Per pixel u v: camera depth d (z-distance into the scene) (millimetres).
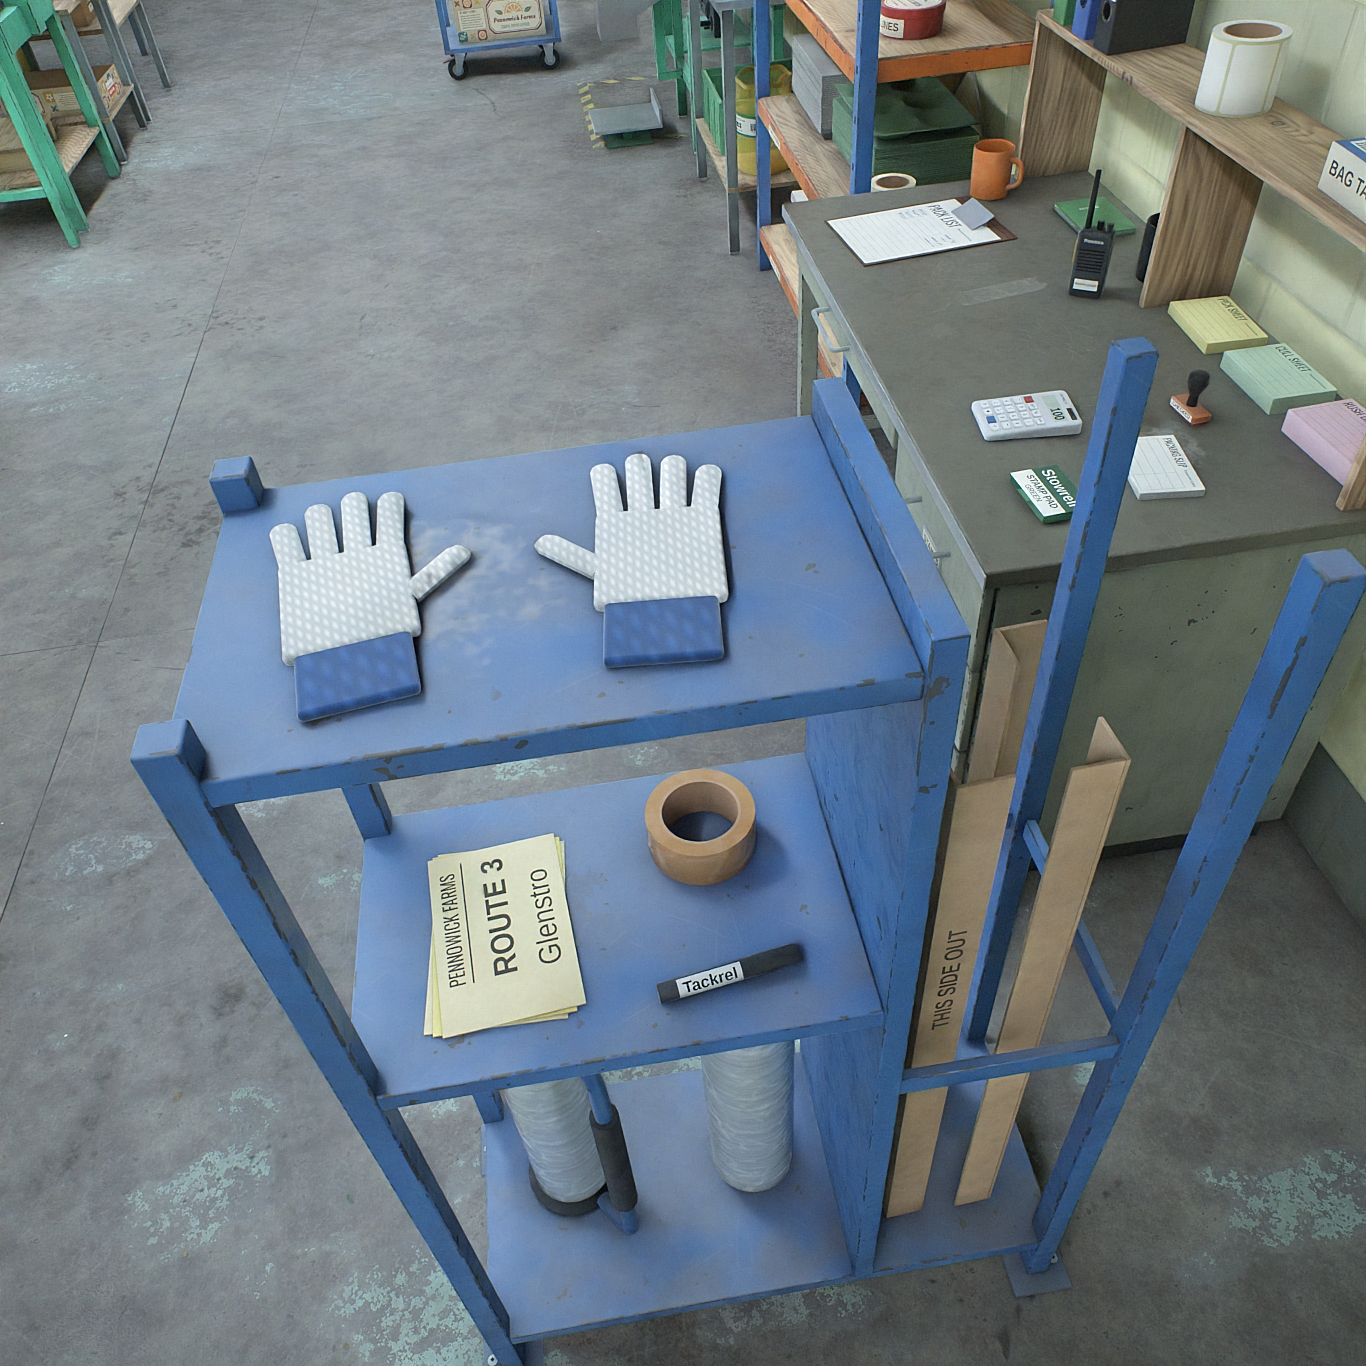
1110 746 919
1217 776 855
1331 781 1930
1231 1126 1688
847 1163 1366
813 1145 1588
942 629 684
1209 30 1965
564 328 3670
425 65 5870
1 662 2643
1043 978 1121
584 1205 1535
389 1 6868
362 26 6495
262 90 5734
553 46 5914
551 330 3666
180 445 3296
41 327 3919
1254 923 1932
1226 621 1633
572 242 4154
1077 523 1034
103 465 3243
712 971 1010
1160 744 1811
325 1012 860
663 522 811
